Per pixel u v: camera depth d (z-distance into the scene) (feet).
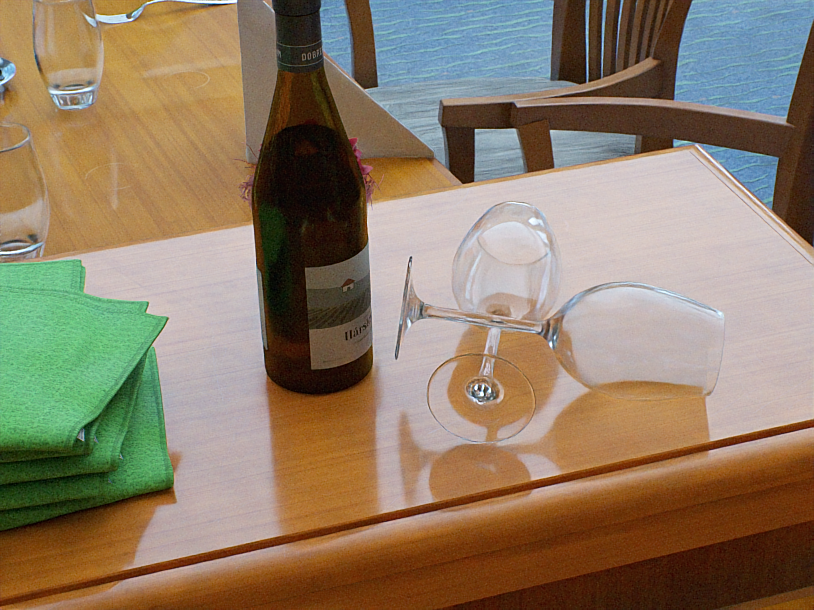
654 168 5.130
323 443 3.971
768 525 4.049
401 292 4.547
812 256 4.682
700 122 7.182
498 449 3.932
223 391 4.166
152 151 6.192
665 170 5.117
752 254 4.672
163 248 4.787
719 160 11.534
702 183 5.039
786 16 13.691
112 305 4.136
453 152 7.293
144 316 4.075
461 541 3.728
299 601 3.717
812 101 6.973
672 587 4.097
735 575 4.144
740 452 3.922
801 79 6.998
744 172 11.373
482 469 3.869
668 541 3.973
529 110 7.111
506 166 7.929
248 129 6.018
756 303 4.452
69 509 3.745
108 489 3.774
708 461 3.898
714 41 13.292
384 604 3.797
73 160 6.146
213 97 6.585
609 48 8.631
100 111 6.502
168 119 6.424
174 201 5.853
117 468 3.695
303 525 3.713
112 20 7.276
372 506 3.763
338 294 4.009
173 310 4.499
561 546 3.877
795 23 13.561
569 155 8.016
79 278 4.236
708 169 5.115
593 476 3.857
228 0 7.431
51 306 4.060
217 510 3.766
